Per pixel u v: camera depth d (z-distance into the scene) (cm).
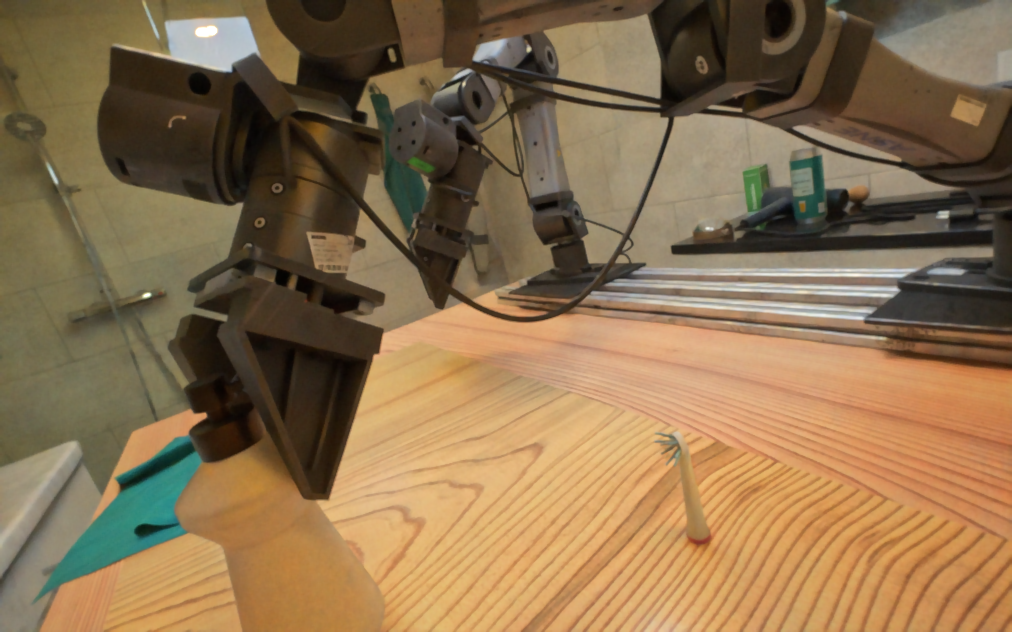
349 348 23.6
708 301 60.6
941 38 101.5
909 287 46.1
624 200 189.7
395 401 63.6
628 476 36.1
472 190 62.8
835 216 112.8
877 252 91.8
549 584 28.5
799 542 26.8
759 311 53.2
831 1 103.6
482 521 35.6
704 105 33.0
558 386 55.3
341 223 27.2
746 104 35.5
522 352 69.6
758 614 23.5
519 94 81.9
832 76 29.9
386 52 30.6
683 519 30.6
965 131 32.4
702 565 27.0
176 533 45.4
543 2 27.5
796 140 131.4
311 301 23.7
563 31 184.6
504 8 26.8
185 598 36.1
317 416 24.3
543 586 28.5
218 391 23.2
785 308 52.5
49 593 65.1
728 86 28.7
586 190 205.2
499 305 101.8
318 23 25.3
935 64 103.7
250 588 23.8
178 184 26.7
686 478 27.5
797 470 32.1
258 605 23.8
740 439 37.3
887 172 117.3
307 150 26.4
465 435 49.2
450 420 53.6
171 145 25.3
